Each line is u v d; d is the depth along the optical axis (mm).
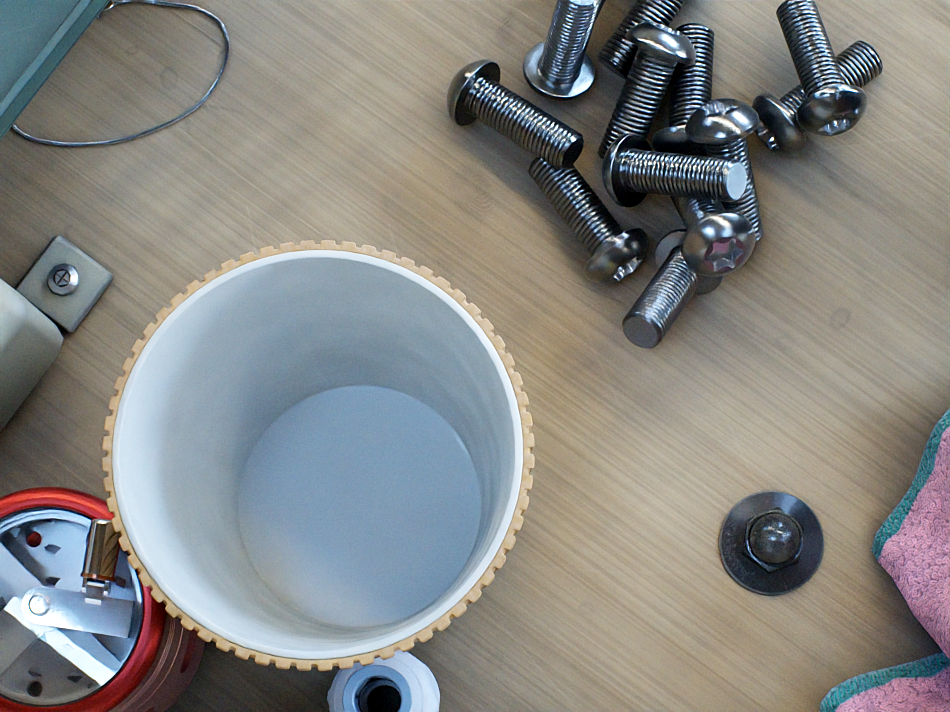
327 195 684
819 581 656
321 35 693
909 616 653
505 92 669
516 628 657
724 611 656
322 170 685
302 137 687
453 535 660
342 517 662
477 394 603
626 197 662
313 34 693
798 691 650
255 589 640
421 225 681
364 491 663
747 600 656
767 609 655
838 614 654
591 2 648
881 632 652
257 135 688
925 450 639
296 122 688
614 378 670
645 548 660
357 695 631
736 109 649
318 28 693
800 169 679
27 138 690
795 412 665
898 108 681
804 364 668
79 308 676
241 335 602
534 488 665
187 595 561
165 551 574
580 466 665
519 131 664
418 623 548
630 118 667
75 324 676
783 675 652
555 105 686
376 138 686
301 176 685
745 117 648
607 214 666
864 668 651
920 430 663
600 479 664
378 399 668
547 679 654
